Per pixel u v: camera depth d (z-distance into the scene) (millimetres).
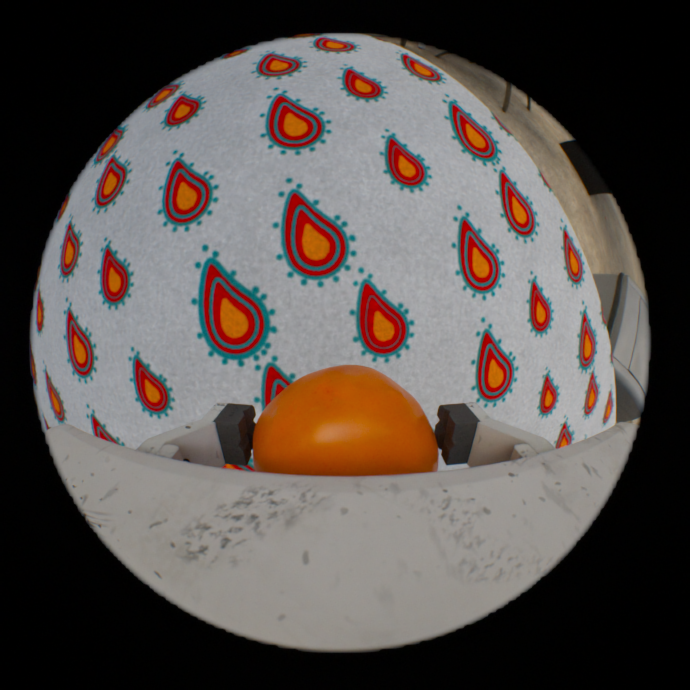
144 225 209
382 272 248
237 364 243
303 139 218
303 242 234
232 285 232
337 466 71
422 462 78
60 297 198
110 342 221
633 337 378
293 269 237
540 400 299
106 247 204
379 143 227
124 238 207
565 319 287
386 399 80
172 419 242
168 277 222
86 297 208
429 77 215
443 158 237
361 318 251
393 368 263
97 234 199
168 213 212
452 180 242
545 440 62
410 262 249
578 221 1073
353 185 232
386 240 243
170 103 180
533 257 267
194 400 242
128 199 200
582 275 284
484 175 245
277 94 203
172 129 192
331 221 235
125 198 199
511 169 247
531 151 974
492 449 74
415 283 253
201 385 241
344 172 228
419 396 271
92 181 180
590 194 1044
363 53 198
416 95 220
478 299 264
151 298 222
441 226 248
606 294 507
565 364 298
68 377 214
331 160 225
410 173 236
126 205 201
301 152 220
